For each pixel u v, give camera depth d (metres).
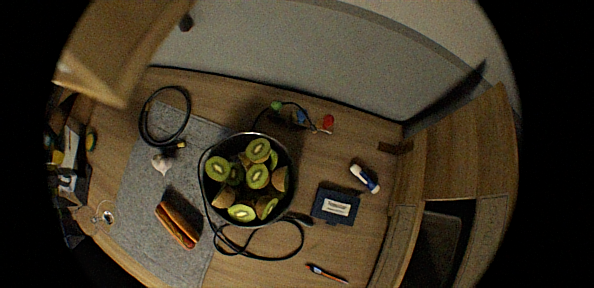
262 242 0.447
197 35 0.408
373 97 0.477
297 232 0.455
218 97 0.549
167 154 0.499
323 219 0.448
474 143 0.210
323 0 0.251
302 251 0.441
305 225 0.451
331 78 0.461
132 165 0.487
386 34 0.272
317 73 0.459
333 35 0.323
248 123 0.528
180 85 0.563
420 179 0.362
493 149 0.160
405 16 0.217
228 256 0.434
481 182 0.175
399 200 0.425
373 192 0.464
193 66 0.569
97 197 0.454
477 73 0.224
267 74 0.526
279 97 0.549
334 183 0.488
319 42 0.354
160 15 0.082
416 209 0.340
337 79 0.457
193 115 0.530
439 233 0.599
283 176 0.397
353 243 0.445
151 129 0.519
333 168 0.498
